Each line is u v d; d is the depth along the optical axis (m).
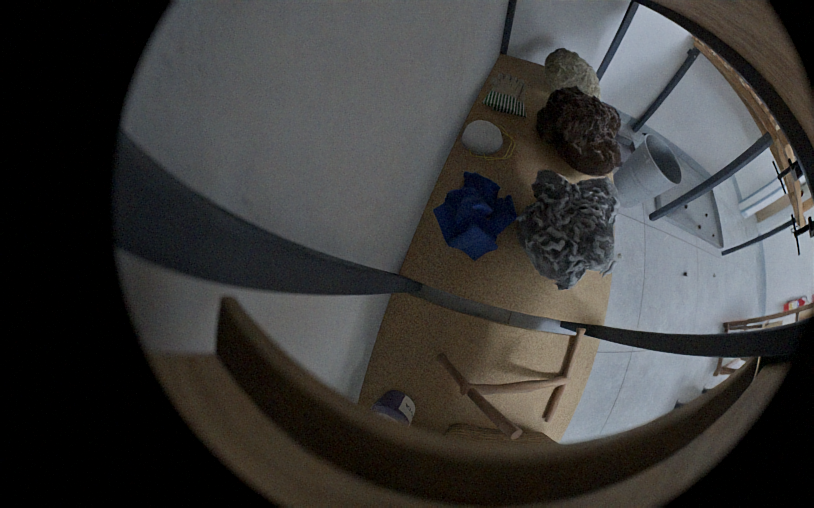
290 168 0.126
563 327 0.539
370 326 0.379
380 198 0.311
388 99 0.238
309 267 0.116
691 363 0.406
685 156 0.952
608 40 0.657
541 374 0.346
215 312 0.051
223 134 0.056
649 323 0.549
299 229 0.152
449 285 0.431
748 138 0.426
